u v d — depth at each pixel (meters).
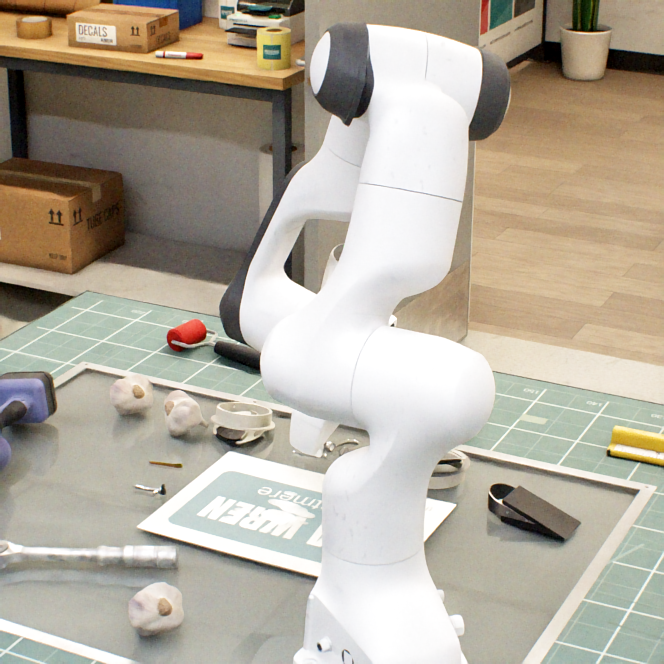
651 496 2.171
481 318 5.143
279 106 4.347
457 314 4.882
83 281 4.961
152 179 5.311
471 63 1.736
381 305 1.696
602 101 7.669
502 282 5.438
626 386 4.676
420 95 1.656
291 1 4.583
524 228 5.950
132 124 5.271
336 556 1.743
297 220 1.950
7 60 4.697
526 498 2.112
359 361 1.656
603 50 7.975
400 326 4.524
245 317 2.008
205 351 2.606
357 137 1.838
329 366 1.667
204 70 4.375
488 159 6.755
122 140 5.310
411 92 1.663
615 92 7.834
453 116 1.655
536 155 6.819
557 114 7.436
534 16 8.192
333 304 1.668
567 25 8.107
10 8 5.049
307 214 1.927
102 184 5.088
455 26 4.475
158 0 4.784
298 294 2.007
